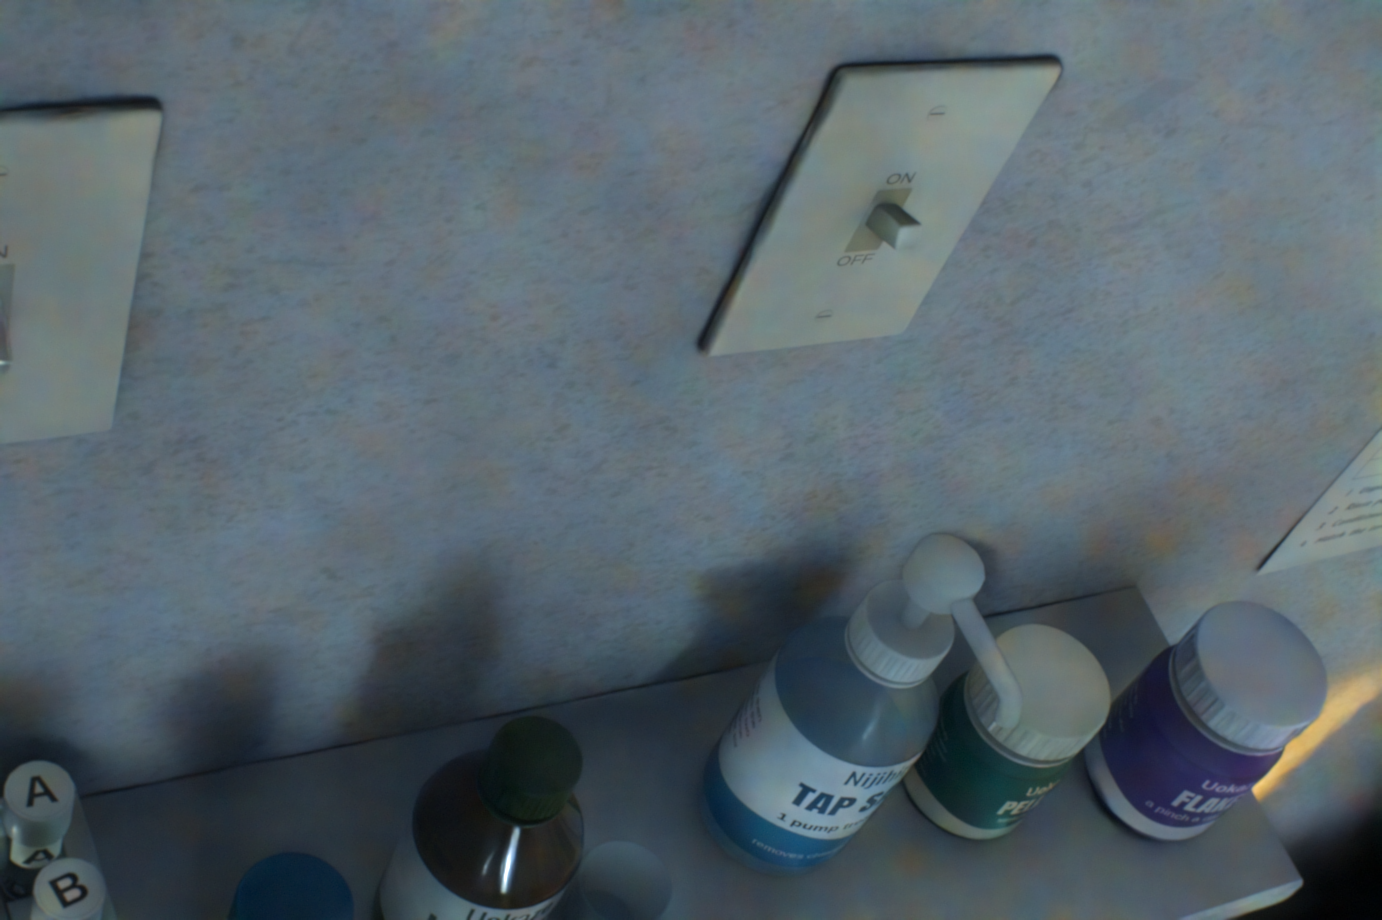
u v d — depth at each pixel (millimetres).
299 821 705
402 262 515
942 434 707
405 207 497
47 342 478
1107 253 647
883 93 524
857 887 760
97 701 637
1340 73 610
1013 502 777
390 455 586
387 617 664
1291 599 999
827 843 730
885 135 539
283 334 520
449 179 495
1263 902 827
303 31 435
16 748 642
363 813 714
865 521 741
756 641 792
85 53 416
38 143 424
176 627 619
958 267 619
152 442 536
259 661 656
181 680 647
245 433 549
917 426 695
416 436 583
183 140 448
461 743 744
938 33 520
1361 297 745
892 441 697
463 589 668
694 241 556
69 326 477
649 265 557
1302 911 1683
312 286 509
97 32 413
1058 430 740
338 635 662
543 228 525
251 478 568
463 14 450
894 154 548
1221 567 923
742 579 742
